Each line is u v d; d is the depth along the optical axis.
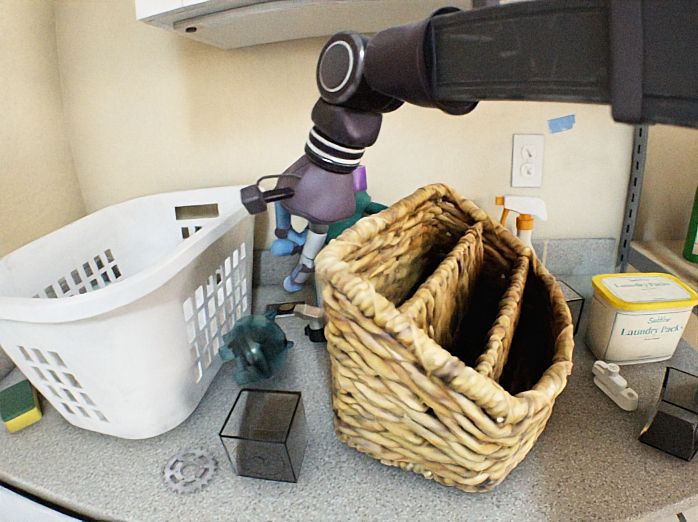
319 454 0.416
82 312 0.290
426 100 0.254
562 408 0.439
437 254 0.616
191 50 0.673
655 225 0.747
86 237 0.615
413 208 0.484
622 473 0.324
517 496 0.332
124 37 0.660
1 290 0.420
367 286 0.315
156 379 0.401
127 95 0.715
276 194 0.347
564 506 0.307
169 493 0.358
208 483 0.375
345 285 0.316
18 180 0.609
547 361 0.484
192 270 0.450
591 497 0.308
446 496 0.347
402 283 0.505
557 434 0.400
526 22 0.170
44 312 0.280
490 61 0.197
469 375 0.285
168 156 0.770
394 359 0.320
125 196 0.815
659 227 0.748
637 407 0.409
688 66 0.111
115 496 0.345
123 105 0.725
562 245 0.770
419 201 0.501
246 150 0.756
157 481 0.373
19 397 0.449
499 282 0.585
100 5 0.626
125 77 0.698
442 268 0.419
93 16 0.637
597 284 0.511
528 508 0.316
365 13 0.505
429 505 0.339
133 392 0.385
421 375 0.309
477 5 0.205
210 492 0.364
